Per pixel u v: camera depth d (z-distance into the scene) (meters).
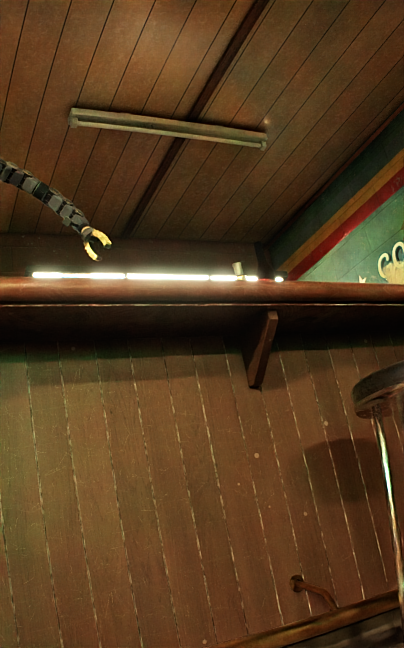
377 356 2.070
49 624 1.322
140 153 3.652
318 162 4.100
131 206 4.188
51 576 1.374
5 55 2.710
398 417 1.999
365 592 1.683
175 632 1.429
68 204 1.919
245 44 2.955
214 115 3.446
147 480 1.565
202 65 3.047
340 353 2.005
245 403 1.779
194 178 4.016
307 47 3.043
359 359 2.030
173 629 1.431
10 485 1.419
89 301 1.457
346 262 4.181
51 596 1.351
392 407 1.525
